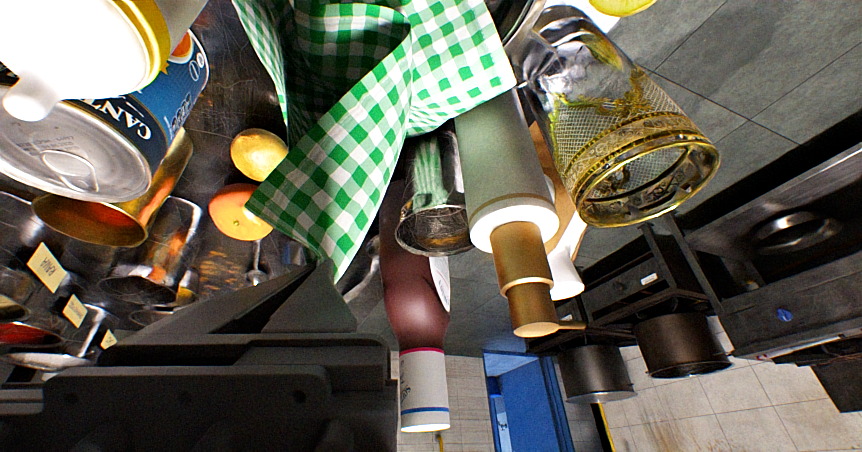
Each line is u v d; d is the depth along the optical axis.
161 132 0.222
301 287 0.114
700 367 2.044
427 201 0.276
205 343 0.075
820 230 1.671
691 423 2.156
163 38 0.168
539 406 4.263
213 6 0.245
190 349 0.074
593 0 0.225
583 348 2.388
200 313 0.092
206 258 0.520
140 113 0.206
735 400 1.985
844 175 1.438
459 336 3.611
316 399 0.063
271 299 0.107
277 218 0.150
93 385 0.063
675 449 2.204
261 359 0.071
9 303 0.431
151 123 0.213
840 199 1.573
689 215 1.987
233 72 0.286
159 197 0.296
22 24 0.134
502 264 0.205
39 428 0.064
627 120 0.172
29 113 0.138
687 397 2.204
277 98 0.306
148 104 0.212
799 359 1.469
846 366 1.616
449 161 0.307
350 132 0.179
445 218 0.347
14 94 0.134
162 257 0.369
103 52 0.148
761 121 1.451
